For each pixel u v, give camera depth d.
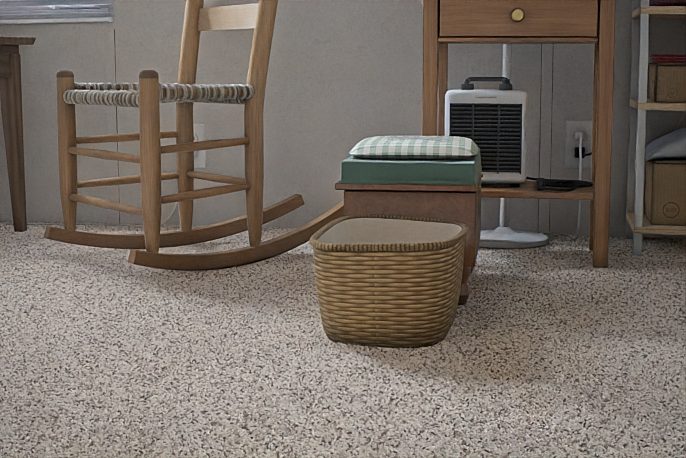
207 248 2.760
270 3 2.484
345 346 1.797
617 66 2.876
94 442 1.350
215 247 2.780
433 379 1.620
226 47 3.063
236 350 1.771
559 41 2.436
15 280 2.345
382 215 2.066
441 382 1.602
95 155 2.497
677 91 2.581
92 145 3.178
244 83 3.069
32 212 3.243
